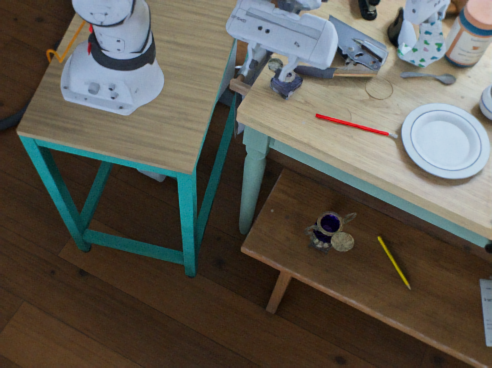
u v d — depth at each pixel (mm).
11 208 1960
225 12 1403
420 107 1321
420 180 1250
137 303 1835
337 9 1475
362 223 1524
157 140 1218
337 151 1271
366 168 1256
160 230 1958
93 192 1788
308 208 1534
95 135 1213
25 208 1963
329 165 1374
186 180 1228
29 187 2002
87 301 1827
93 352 1755
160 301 1843
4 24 2338
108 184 2027
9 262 1870
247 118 1307
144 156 1197
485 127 1329
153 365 1748
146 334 1791
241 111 1305
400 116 1328
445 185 1249
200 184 2052
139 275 1879
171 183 2046
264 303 1862
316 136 1286
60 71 1286
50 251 1897
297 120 1304
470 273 1477
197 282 1880
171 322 1813
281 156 2129
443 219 1329
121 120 1235
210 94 1283
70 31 1342
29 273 1857
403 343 1831
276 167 2106
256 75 1548
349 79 1370
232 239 1960
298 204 1538
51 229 1934
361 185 1378
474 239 1334
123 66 1151
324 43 977
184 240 1541
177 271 1894
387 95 1354
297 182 1569
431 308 1426
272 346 1799
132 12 966
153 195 2019
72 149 1226
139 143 1211
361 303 1420
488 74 1406
